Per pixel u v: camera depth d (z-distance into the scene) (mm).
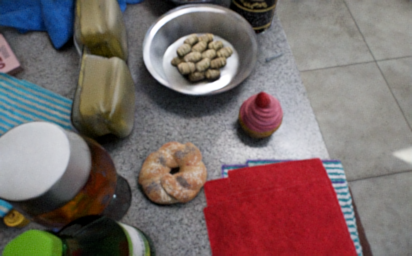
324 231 340
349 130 1414
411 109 1466
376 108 1468
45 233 149
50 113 429
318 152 407
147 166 373
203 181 372
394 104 1479
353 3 1797
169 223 365
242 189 371
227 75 463
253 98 383
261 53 484
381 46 1646
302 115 433
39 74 466
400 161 1345
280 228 342
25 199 205
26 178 208
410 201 1264
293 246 333
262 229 342
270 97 370
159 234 360
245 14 462
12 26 487
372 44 1652
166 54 482
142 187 385
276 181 374
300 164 390
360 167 1332
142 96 447
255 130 388
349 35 1682
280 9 1773
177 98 446
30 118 425
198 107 439
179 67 433
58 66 473
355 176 1313
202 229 362
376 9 1774
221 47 453
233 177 384
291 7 1781
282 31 506
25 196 205
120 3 519
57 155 217
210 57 445
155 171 367
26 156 214
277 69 470
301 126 425
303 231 340
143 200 378
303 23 1722
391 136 1400
